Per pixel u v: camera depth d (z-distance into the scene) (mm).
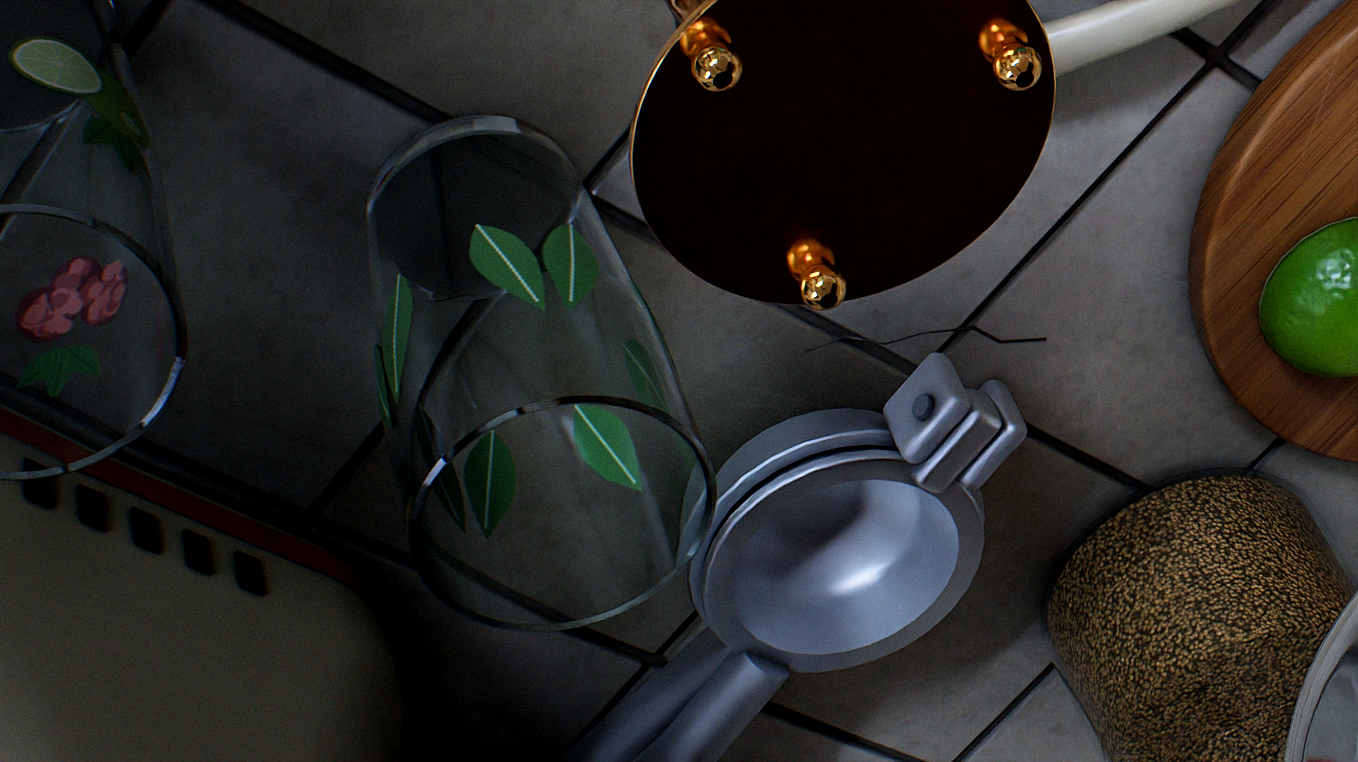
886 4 431
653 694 680
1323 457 760
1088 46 619
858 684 740
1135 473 734
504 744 700
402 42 567
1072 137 656
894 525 685
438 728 687
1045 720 780
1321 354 690
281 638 579
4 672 508
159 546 564
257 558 590
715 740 665
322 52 562
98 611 538
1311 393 724
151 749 527
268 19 552
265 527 603
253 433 609
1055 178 662
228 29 547
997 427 647
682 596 694
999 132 455
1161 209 682
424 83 575
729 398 661
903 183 454
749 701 663
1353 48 659
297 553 605
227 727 548
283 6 550
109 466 573
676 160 432
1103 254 683
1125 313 698
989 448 651
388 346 534
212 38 547
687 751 666
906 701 752
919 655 743
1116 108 656
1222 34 656
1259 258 687
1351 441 742
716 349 651
